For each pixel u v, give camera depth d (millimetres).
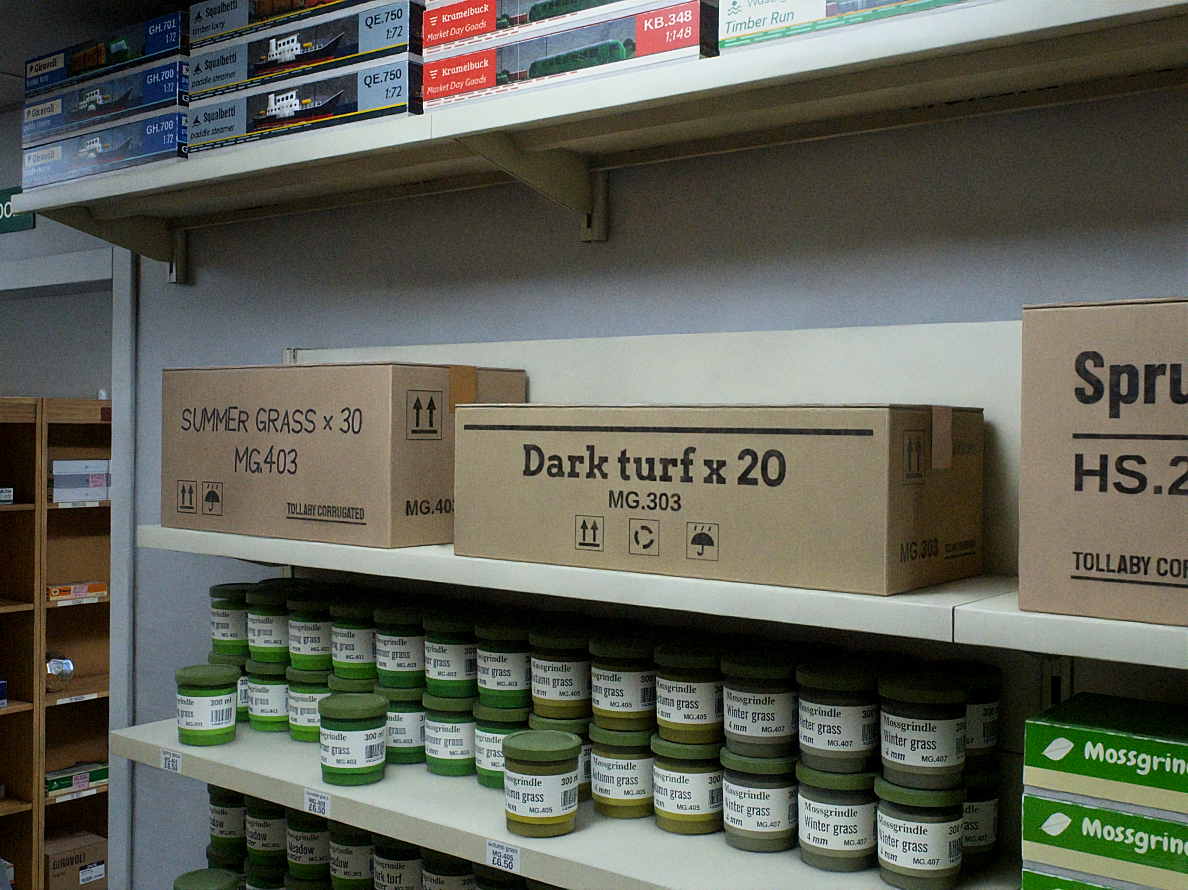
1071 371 1027
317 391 1583
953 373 1348
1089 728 1048
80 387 4830
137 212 2068
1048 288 1345
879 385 1399
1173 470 979
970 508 1284
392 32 1517
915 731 1185
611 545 1310
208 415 1718
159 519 2323
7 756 4496
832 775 1237
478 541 1419
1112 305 1009
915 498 1175
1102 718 1084
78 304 4819
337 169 1751
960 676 1250
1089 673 1263
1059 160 1338
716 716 1350
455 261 1871
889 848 1203
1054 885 1060
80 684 4714
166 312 2311
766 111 1360
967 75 1213
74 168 1932
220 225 2214
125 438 2365
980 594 1156
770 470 1200
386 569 1492
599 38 1323
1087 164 1321
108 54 1879
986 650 1326
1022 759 1303
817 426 1171
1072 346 1027
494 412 1405
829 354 1436
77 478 4520
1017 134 1366
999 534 1318
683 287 1627
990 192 1383
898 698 1191
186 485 1748
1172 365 979
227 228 2202
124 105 1847
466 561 1414
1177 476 977
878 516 1135
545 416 1362
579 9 1338
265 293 2139
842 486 1156
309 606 1713
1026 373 1050
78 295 4819
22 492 4436
